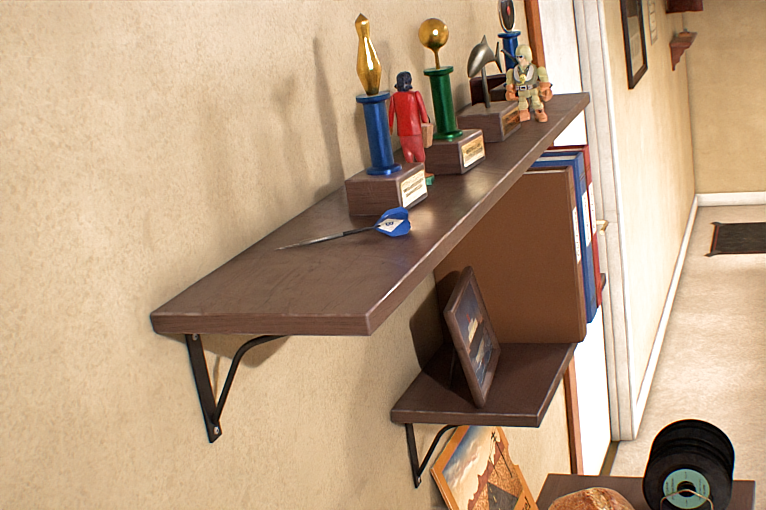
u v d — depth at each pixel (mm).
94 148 868
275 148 1183
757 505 3180
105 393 873
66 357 826
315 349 1270
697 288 5183
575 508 1821
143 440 924
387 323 1495
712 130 6450
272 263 1039
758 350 4333
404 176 1156
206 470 1024
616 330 3632
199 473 1011
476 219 1147
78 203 846
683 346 4508
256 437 1123
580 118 3337
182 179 999
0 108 756
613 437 3766
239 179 1104
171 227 979
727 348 4408
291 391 1206
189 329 926
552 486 2088
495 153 1411
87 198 858
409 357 1576
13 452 759
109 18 888
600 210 3495
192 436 1002
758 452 3503
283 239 1125
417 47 1645
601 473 3558
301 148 1247
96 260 868
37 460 785
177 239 988
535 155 1422
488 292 1657
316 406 1268
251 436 1113
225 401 1016
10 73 767
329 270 986
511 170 1299
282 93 1202
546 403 1452
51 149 814
